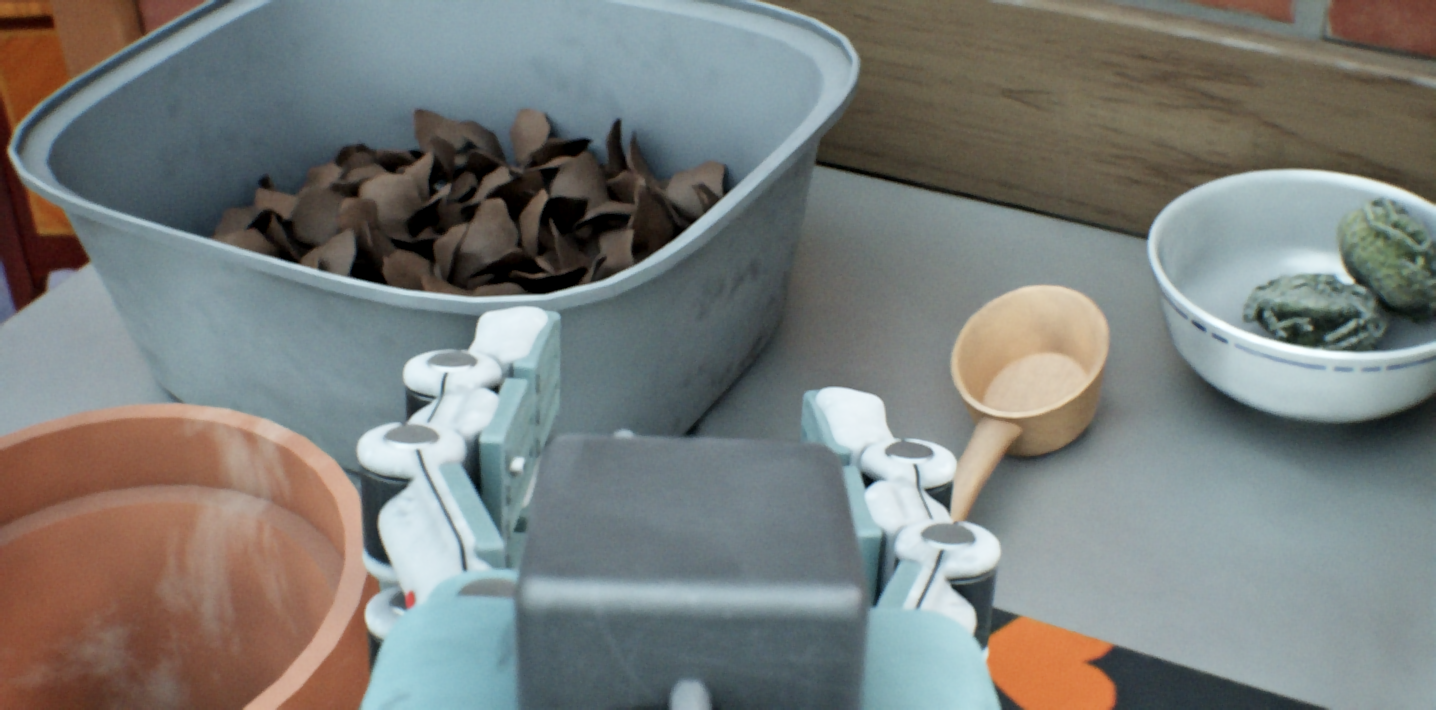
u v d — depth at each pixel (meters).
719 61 0.717
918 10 0.747
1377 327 0.664
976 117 0.761
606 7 0.737
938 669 0.184
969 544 0.248
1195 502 0.604
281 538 0.473
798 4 0.776
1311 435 0.630
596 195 0.738
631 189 0.724
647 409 0.610
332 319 0.579
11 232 1.717
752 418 0.661
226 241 0.694
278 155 0.779
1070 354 0.654
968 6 0.734
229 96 0.753
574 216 0.719
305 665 0.393
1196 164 0.717
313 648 0.398
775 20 0.702
